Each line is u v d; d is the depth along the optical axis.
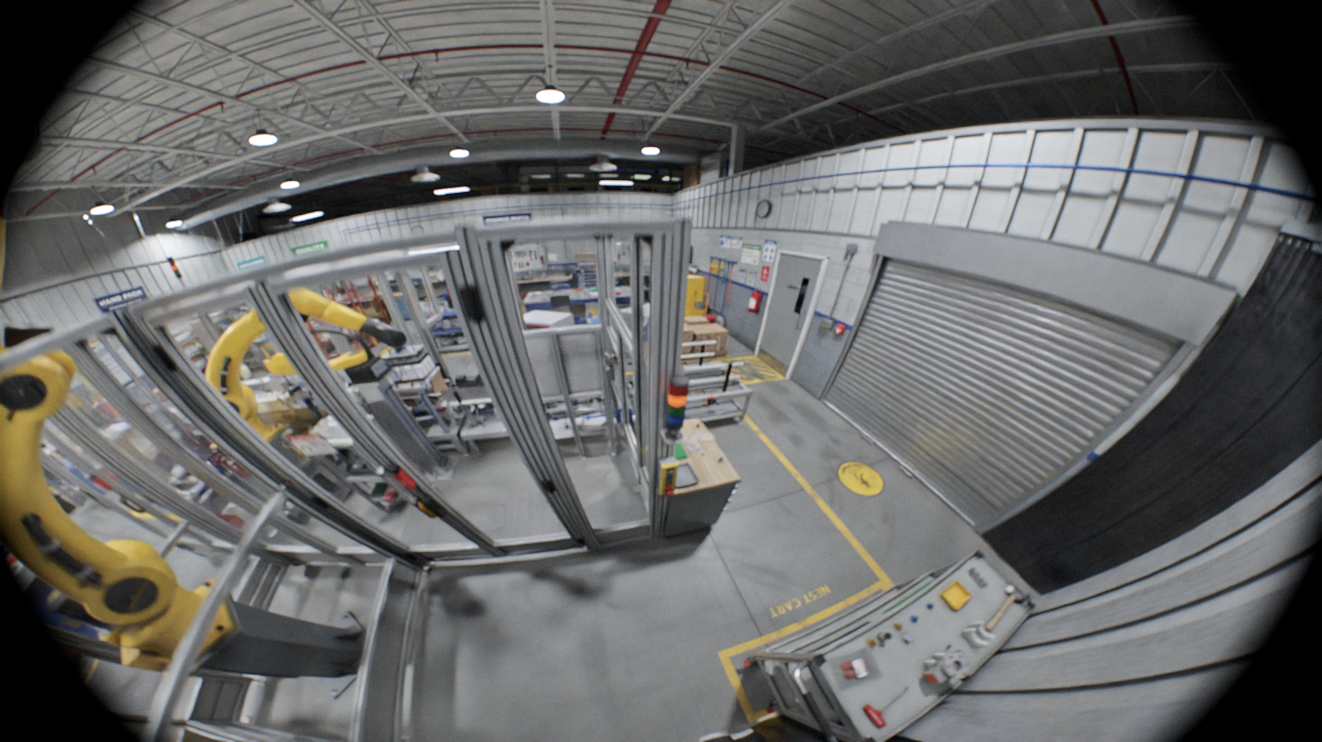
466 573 1.488
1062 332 1.120
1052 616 0.454
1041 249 1.052
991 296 1.535
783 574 1.579
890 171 1.921
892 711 0.402
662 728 0.746
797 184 3.057
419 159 4.129
